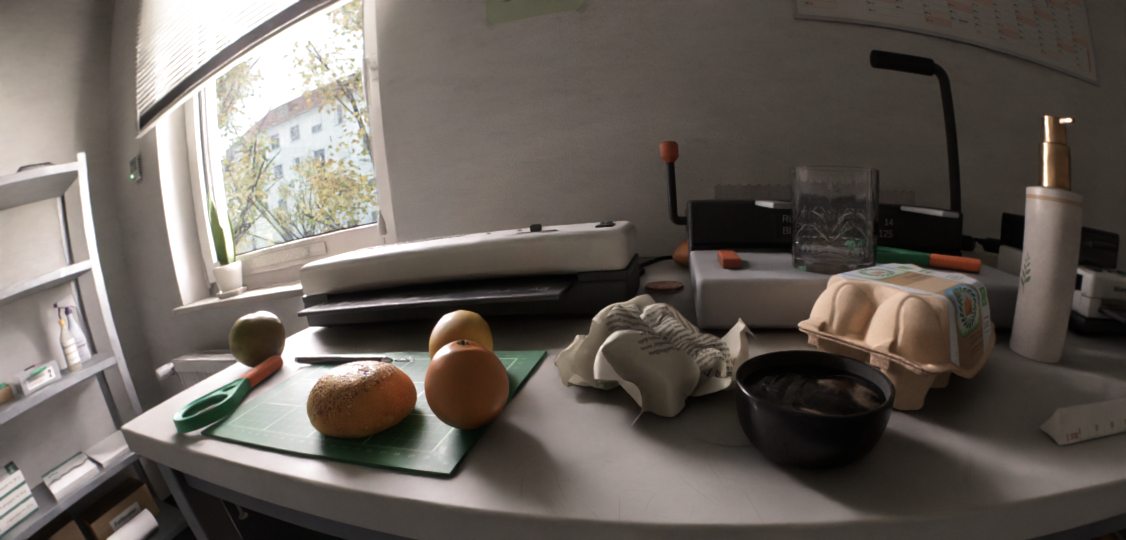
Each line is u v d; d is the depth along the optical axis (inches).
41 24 19.96
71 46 27.65
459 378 8.74
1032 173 22.80
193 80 32.66
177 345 52.17
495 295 16.13
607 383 11.18
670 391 9.50
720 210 20.04
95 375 44.59
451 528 7.59
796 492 6.80
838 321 9.43
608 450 8.78
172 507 52.16
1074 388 7.70
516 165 33.16
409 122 33.39
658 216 32.43
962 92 22.60
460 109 32.23
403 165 34.94
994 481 5.72
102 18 31.10
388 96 32.80
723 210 20.01
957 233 17.27
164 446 10.01
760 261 17.01
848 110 26.08
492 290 17.01
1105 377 7.72
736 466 7.77
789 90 26.68
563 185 33.04
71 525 32.97
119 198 45.45
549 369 13.20
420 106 32.69
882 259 15.49
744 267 15.89
